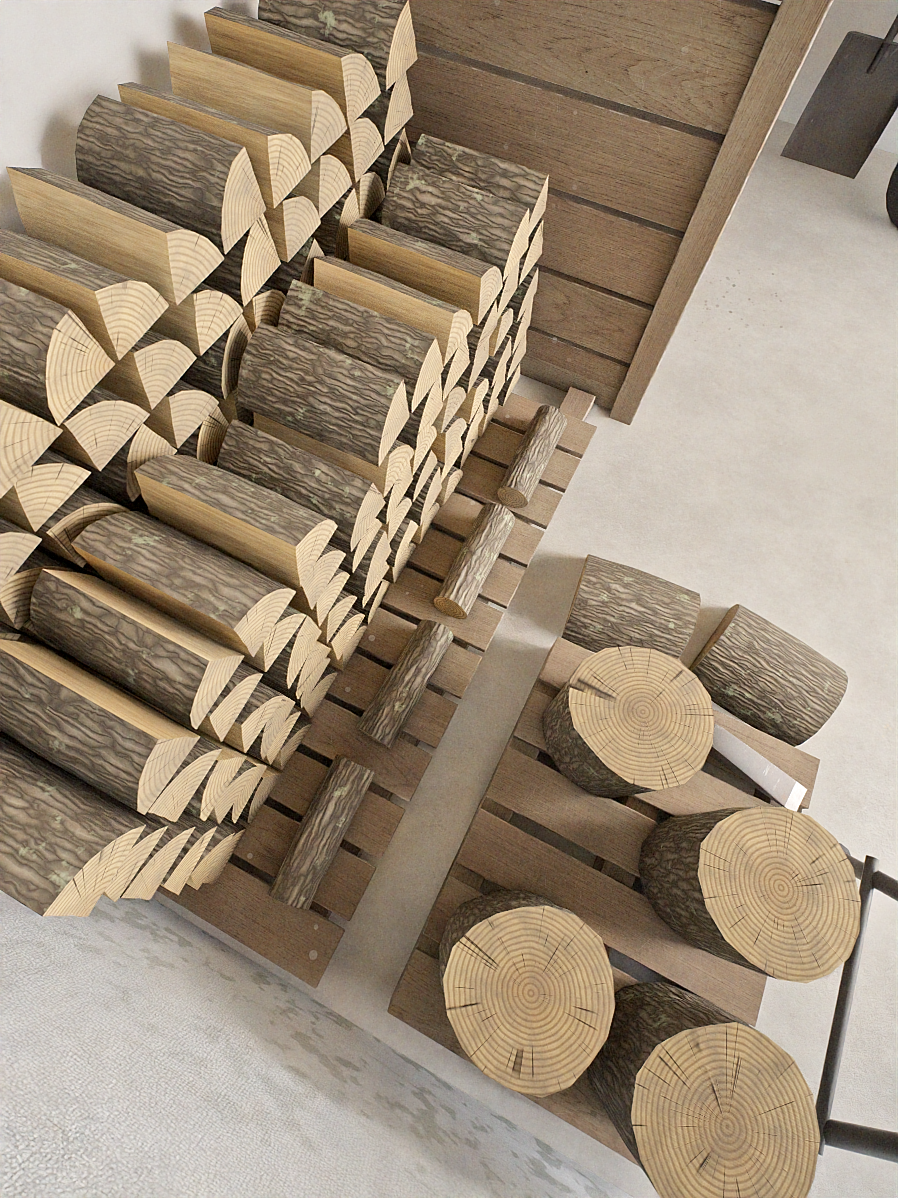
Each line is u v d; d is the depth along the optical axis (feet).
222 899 3.278
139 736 2.029
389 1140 2.269
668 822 3.303
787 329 5.356
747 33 2.659
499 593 4.036
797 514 4.586
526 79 3.247
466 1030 2.339
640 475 4.704
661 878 2.983
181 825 2.613
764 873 2.580
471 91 3.384
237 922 3.235
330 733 3.645
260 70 2.706
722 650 3.808
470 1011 2.364
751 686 3.769
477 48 3.191
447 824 3.659
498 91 3.320
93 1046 1.869
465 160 3.341
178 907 3.455
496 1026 2.346
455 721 3.910
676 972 3.122
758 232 5.867
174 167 2.459
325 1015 3.144
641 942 3.173
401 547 3.725
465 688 3.772
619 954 3.400
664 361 5.180
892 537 4.520
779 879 2.571
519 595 4.276
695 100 2.946
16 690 2.113
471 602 3.828
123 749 2.031
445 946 2.708
